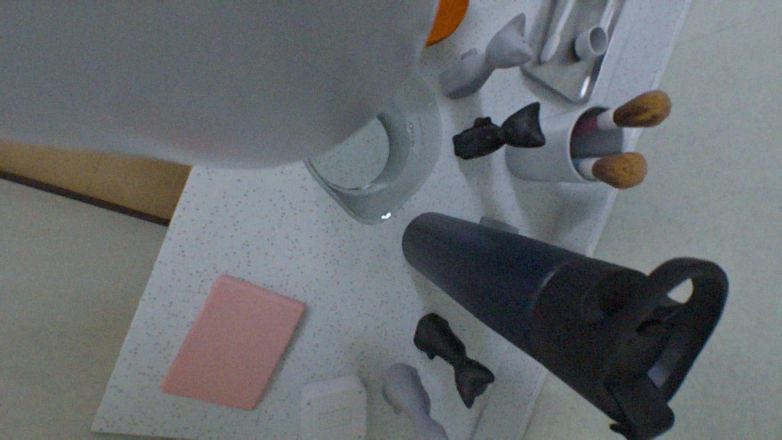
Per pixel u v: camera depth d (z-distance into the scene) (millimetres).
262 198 289
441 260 245
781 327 217
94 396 304
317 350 325
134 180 900
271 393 314
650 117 250
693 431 238
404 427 373
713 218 273
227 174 277
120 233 716
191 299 280
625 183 250
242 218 285
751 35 297
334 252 318
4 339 327
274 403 317
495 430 381
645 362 141
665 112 245
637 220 332
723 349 239
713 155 290
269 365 295
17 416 260
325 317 323
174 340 279
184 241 272
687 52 347
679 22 357
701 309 131
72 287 456
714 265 114
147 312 270
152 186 916
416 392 318
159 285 270
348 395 317
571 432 316
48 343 344
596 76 387
